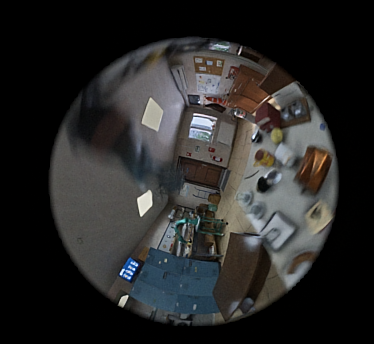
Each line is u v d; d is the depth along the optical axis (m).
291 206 0.145
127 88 0.295
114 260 0.500
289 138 0.158
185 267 1.006
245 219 1.178
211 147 2.761
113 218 0.751
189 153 2.925
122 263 0.659
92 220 0.368
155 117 1.151
